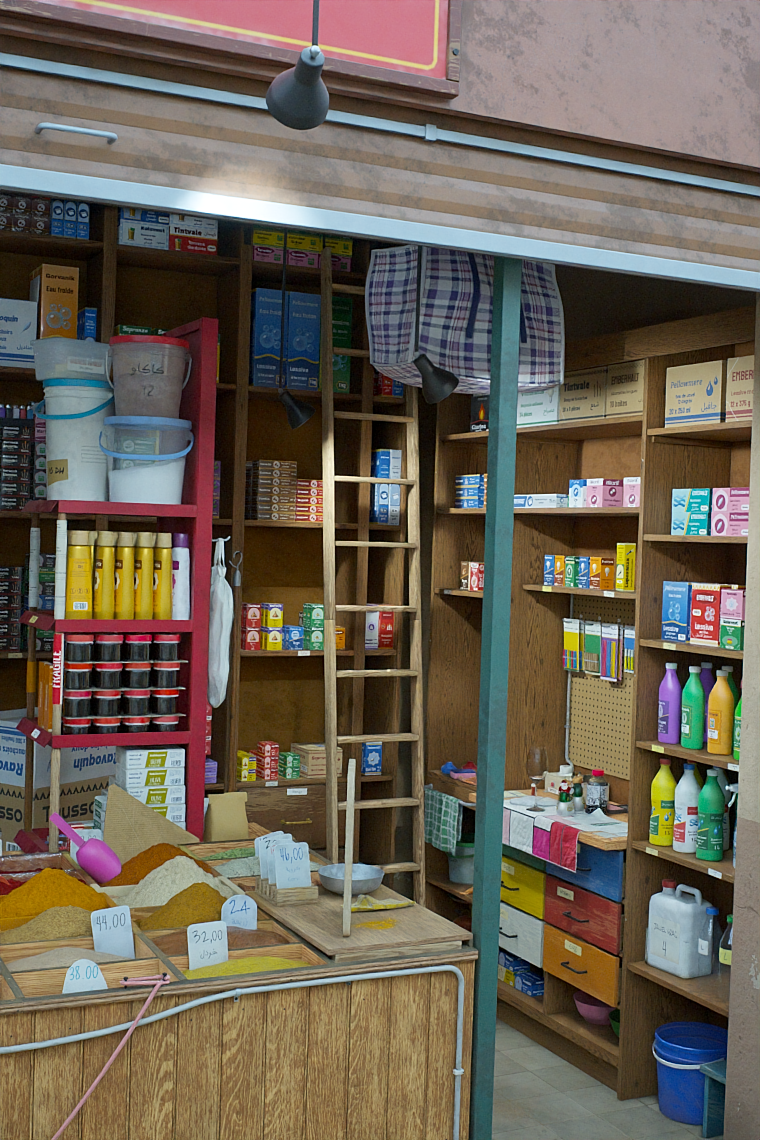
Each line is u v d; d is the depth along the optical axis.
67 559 3.994
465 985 3.223
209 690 4.165
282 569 5.892
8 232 5.052
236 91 2.820
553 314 4.365
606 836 4.610
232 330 5.552
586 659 5.353
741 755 3.875
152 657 4.166
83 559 3.998
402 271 4.189
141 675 4.054
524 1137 4.272
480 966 3.235
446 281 4.128
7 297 5.356
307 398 5.704
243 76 2.776
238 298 5.456
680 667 4.619
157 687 4.093
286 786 5.587
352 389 5.812
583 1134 4.306
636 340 4.561
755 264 3.423
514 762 5.428
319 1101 3.070
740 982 3.857
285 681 5.914
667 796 4.491
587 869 4.717
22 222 5.081
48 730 4.012
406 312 4.144
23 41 2.631
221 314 5.674
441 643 5.839
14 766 4.648
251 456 5.814
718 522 4.353
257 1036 3.000
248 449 5.808
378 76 2.838
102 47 2.630
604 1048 4.665
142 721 4.059
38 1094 2.796
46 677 4.040
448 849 5.539
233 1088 2.979
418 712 5.488
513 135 3.107
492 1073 3.257
